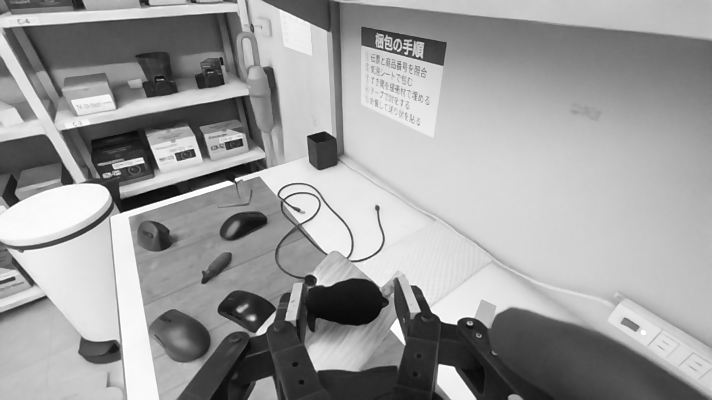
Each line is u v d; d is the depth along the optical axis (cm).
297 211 89.4
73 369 139.9
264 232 82.7
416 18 70.0
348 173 106.5
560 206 57.3
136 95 161.9
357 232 82.4
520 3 26.0
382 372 12.3
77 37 156.4
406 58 76.2
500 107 60.5
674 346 47.2
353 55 93.2
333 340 23.6
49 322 159.0
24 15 116.8
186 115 199.8
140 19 166.3
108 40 163.2
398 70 79.8
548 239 61.3
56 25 150.6
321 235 81.6
